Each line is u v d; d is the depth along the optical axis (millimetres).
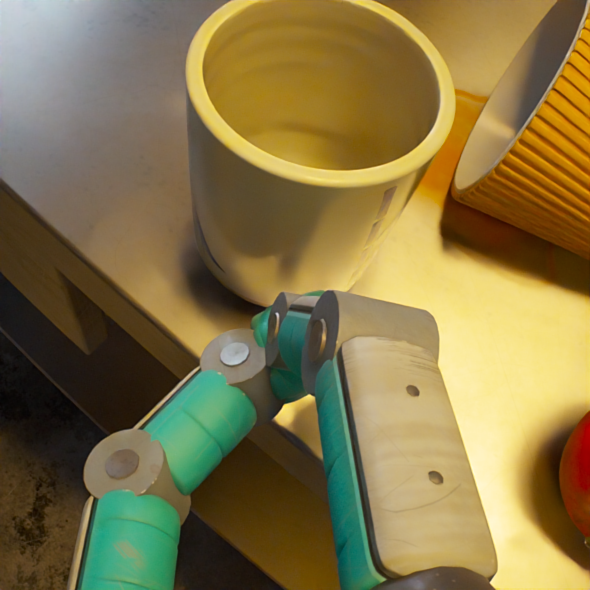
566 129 208
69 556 1017
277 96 233
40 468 1069
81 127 277
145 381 953
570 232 240
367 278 265
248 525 889
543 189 226
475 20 341
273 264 208
